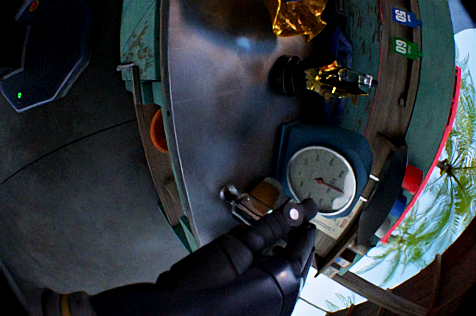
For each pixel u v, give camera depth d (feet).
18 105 0.499
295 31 0.529
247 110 0.776
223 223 1.022
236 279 0.186
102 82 1.893
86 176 2.169
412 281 2.431
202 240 0.932
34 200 1.223
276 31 0.508
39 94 0.759
